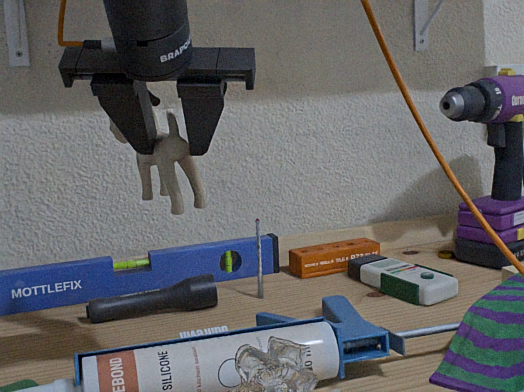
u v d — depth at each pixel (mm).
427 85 1053
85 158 886
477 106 850
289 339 583
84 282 841
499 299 668
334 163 1015
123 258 891
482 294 817
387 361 647
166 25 472
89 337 736
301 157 994
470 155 1099
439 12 1042
